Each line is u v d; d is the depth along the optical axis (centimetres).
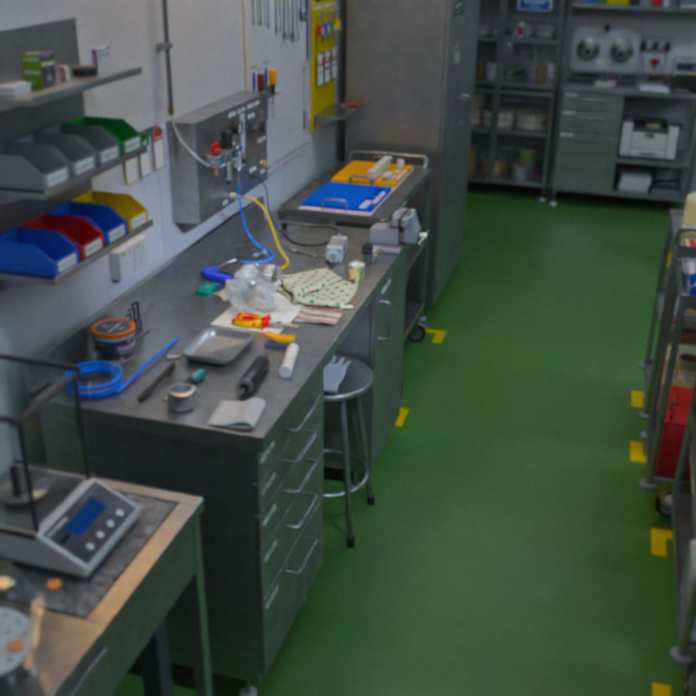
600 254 595.4
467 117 484.7
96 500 176.4
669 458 320.0
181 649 245.6
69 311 246.2
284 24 368.2
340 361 306.6
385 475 354.1
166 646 203.0
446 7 417.9
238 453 211.9
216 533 224.3
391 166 428.2
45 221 226.7
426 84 435.2
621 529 324.0
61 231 214.4
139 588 166.1
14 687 141.8
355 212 364.5
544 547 314.2
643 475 356.2
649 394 363.8
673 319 360.8
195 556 193.3
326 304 276.6
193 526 189.9
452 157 477.4
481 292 530.7
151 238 286.1
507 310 506.6
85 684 149.3
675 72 648.7
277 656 265.7
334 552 310.4
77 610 158.3
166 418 214.1
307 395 243.3
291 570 251.2
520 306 512.2
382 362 329.6
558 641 272.6
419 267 475.4
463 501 338.8
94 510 174.3
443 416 397.0
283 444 228.7
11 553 167.2
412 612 283.7
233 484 216.2
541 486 348.5
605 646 270.7
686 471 320.2
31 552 165.5
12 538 165.4
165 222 293.9
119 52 252.4
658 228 649.2
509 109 709.3
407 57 432.4
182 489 221.4
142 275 283.7
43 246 216.0
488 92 682.6
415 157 438.8
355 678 258.3
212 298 282.1
